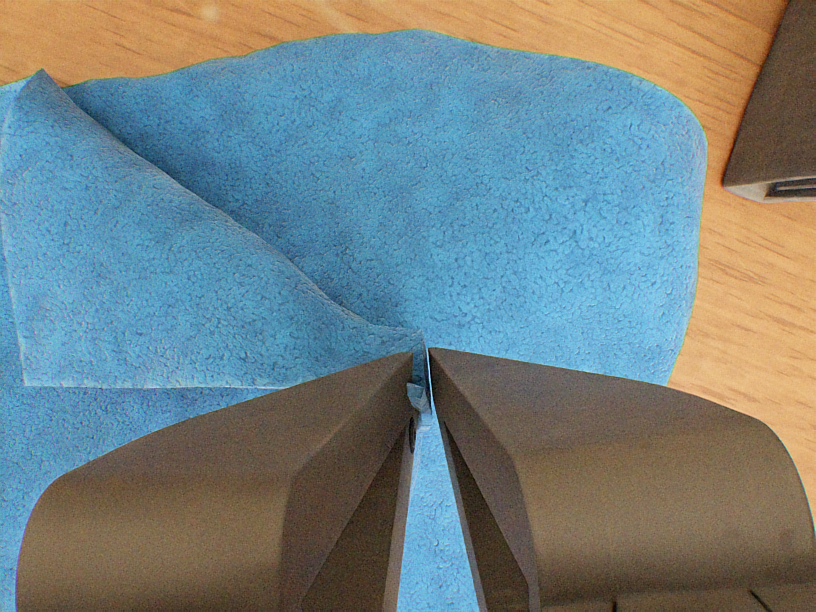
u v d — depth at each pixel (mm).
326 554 59
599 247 131
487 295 131
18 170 133
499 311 132
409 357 115
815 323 179
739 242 178
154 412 140
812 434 179
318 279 140
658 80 176
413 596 166
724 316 177
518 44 174
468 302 131
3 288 159
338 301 136
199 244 126
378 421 86
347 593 85
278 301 121
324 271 140
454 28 173
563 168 131
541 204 130
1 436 147
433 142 143
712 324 177
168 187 133
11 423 148
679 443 50
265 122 152
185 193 134
